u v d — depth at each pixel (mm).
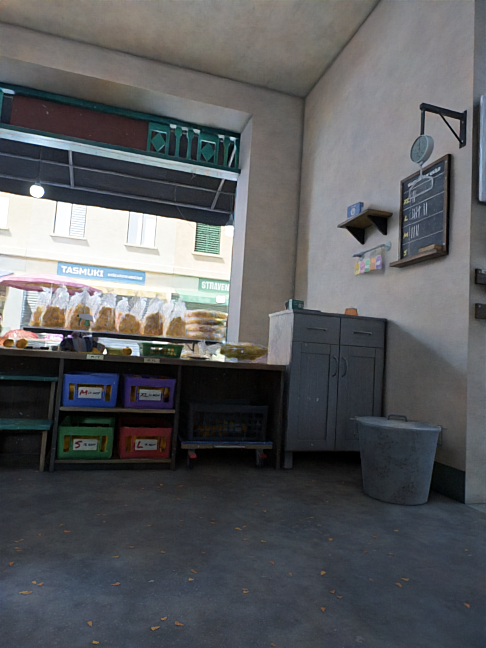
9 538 1275
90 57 3523
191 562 1201
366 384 2470
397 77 2655
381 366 2498
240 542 1351
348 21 3120
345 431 2413
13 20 3322
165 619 937
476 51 2076
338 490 1974
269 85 3909
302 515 1624
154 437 2356
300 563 1237
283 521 1551
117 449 2260
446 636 942
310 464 2439
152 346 2284
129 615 943
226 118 4006
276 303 3850
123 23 3280
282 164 3955
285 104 4003
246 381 2636
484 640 936
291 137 3999
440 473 2038
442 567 1270
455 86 2168
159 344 2291
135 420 2420
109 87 3647
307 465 2411
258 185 3873
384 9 2864
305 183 3873
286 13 3085
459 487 1923
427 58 2396
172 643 861
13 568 1107
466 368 1947
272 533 1438
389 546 1394
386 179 2673
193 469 2172
